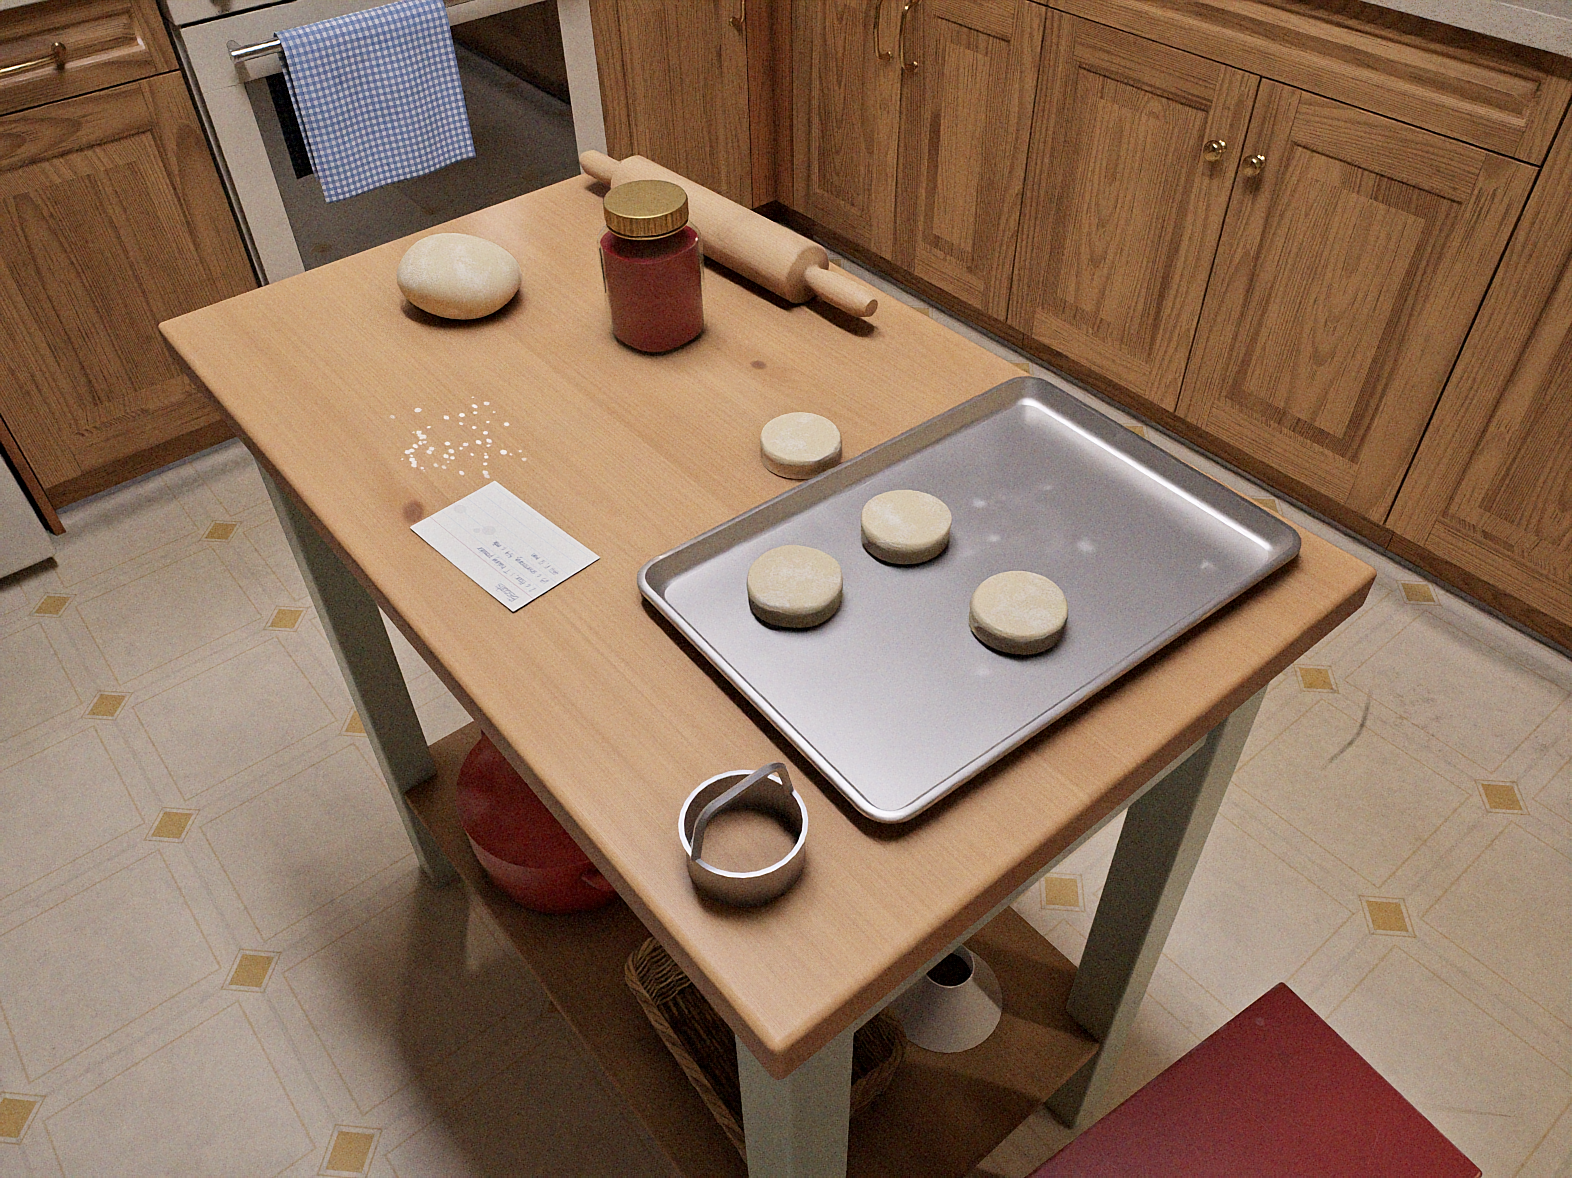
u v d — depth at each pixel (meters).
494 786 1.361
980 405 0.947
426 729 1.884
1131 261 2.179
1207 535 0.847
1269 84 1.821
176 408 2.259
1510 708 1.861
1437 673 1.916
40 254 1.973
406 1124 1.441
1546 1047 1.474
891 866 0.660
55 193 1.940
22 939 1.634
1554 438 1.731
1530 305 1.672
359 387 1.010
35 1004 1.565
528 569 0.840
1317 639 0.812
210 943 1.622
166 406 2.245
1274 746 1.818
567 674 0.769
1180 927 1.604
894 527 0.830
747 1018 0.601
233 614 2.081
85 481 2.289
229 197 2.131
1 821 1.777
